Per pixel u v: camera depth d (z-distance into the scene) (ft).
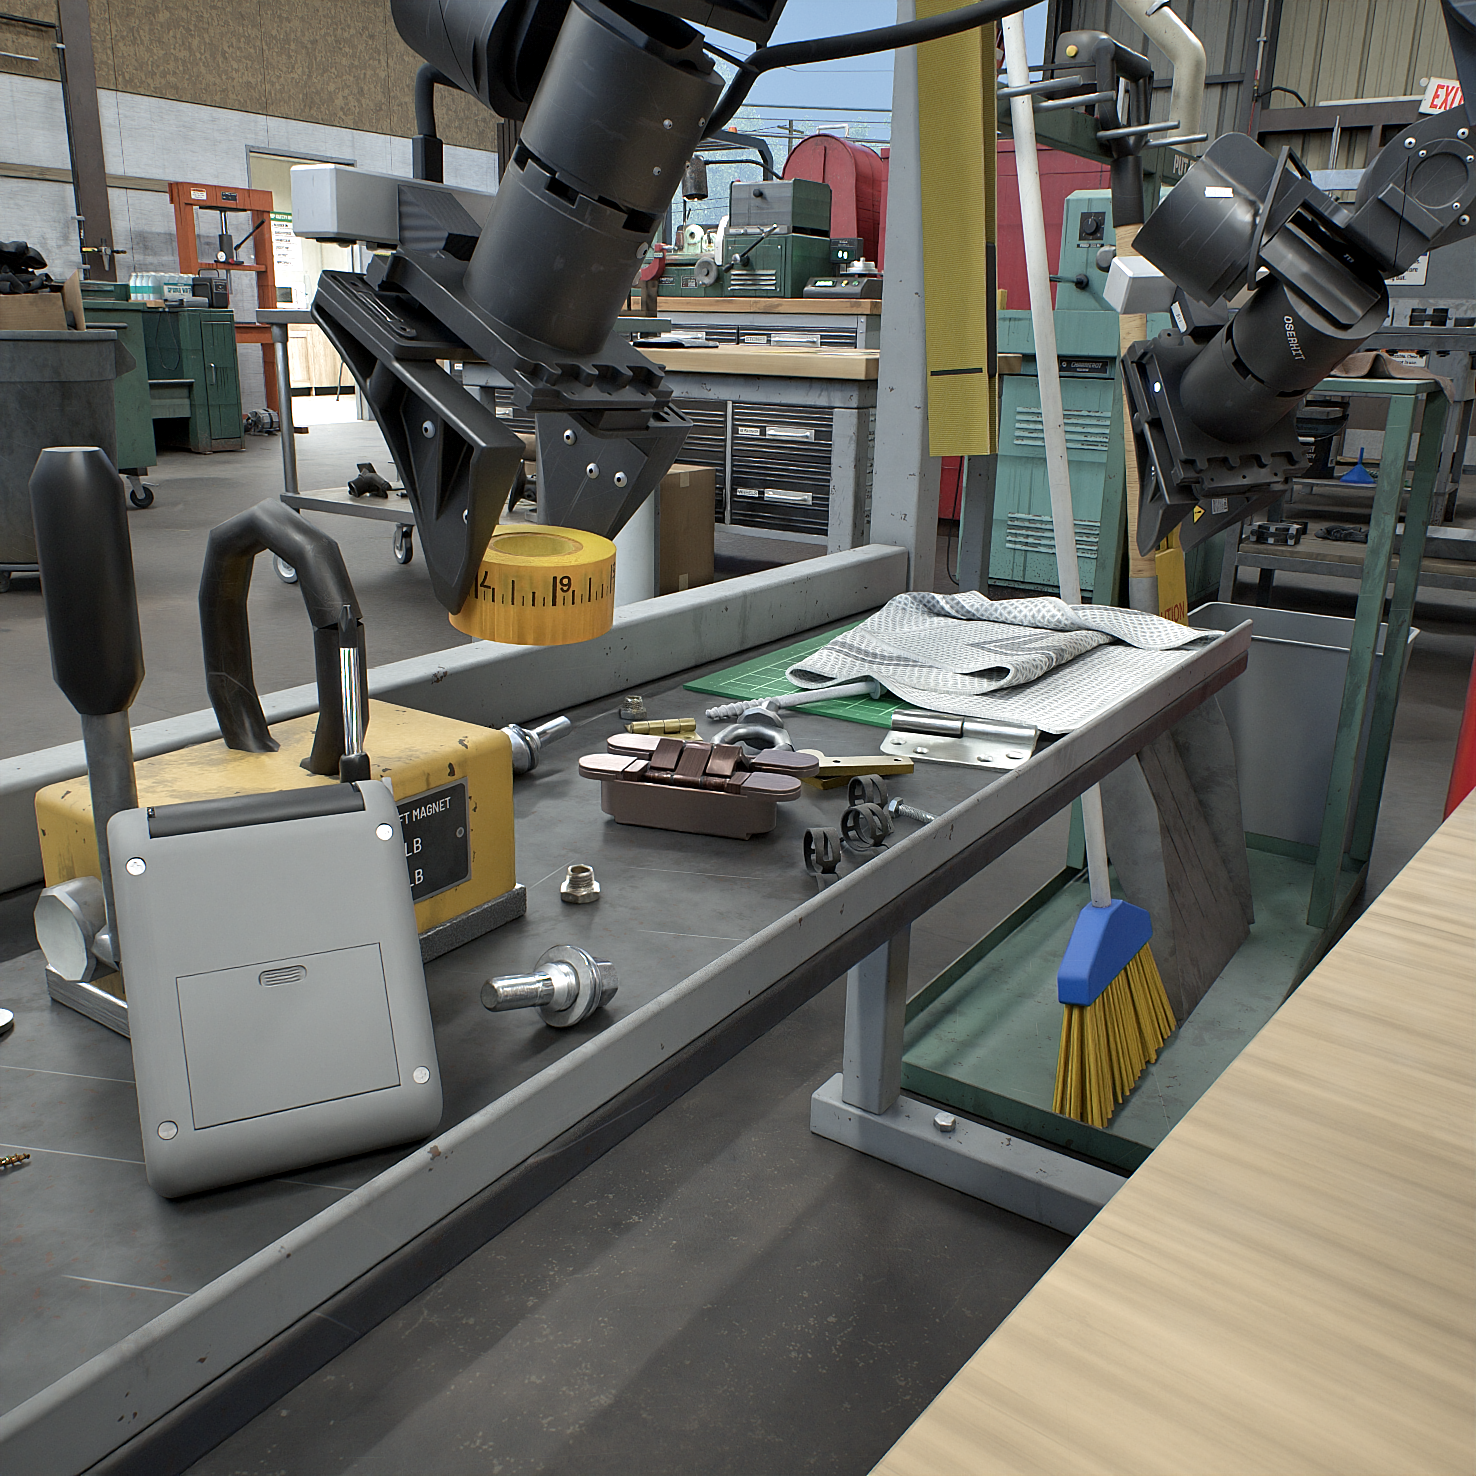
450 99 37.676
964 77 3.197
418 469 1.631
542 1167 1.374
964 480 13.852
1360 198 2.160
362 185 1.630
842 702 2.995
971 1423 1.128
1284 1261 1.334
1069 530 4.859
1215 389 2.345
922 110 3.274
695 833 2.233
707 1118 4.991
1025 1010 5.781
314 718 1.861
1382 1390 1.174
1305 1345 1.224
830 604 3.799
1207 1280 1.305
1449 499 21.681
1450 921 2.122
